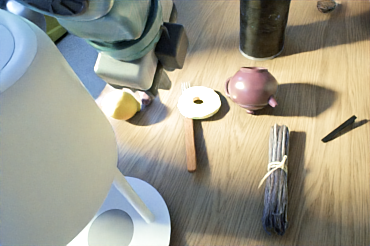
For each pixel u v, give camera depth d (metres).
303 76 0.557
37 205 0.162
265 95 0.466
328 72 0.552
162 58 0.250
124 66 0.235
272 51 0.587
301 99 0.524
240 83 0.472
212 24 0.714
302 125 0.489
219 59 0.629
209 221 0.417
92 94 1.743
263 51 0.584
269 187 0.412
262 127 0.501
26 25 0.175
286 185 0.413
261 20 0.526
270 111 0.519
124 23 0.175
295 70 0.570
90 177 0.196
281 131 0.462
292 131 0.485
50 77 0.158
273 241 0.386
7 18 0.176
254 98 0.467
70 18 0.165
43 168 0.158
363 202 0.396
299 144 0.468
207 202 0.435
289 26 0.658
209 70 0.613
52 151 0.161
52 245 0.180
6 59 0.151
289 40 0.628
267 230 0.395
